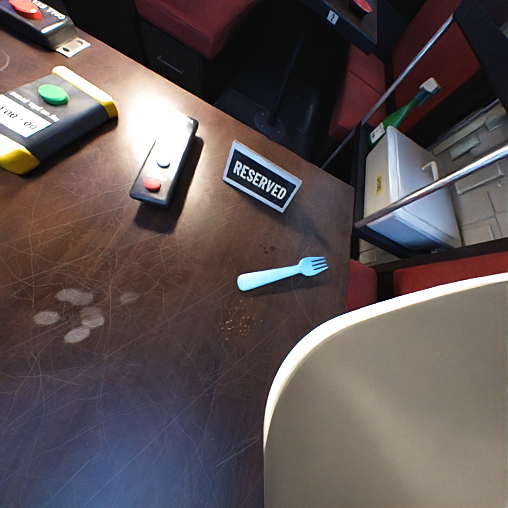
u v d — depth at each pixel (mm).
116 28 928
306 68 1830
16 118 171
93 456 138
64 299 160
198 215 230
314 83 1920
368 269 705
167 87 280
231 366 189
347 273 287
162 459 150
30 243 164
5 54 210
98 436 142
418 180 613
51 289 159
